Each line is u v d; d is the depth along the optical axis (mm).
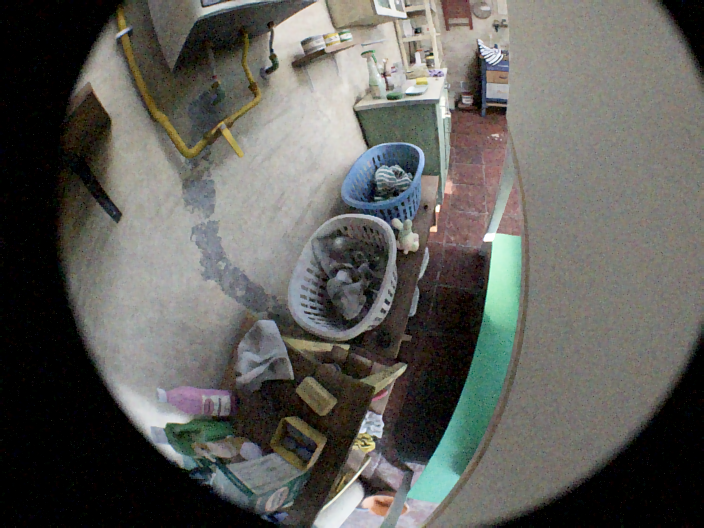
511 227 1210
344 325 635
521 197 349
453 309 972
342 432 198
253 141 461
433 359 806
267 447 132
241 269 446
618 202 67
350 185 864
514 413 91
